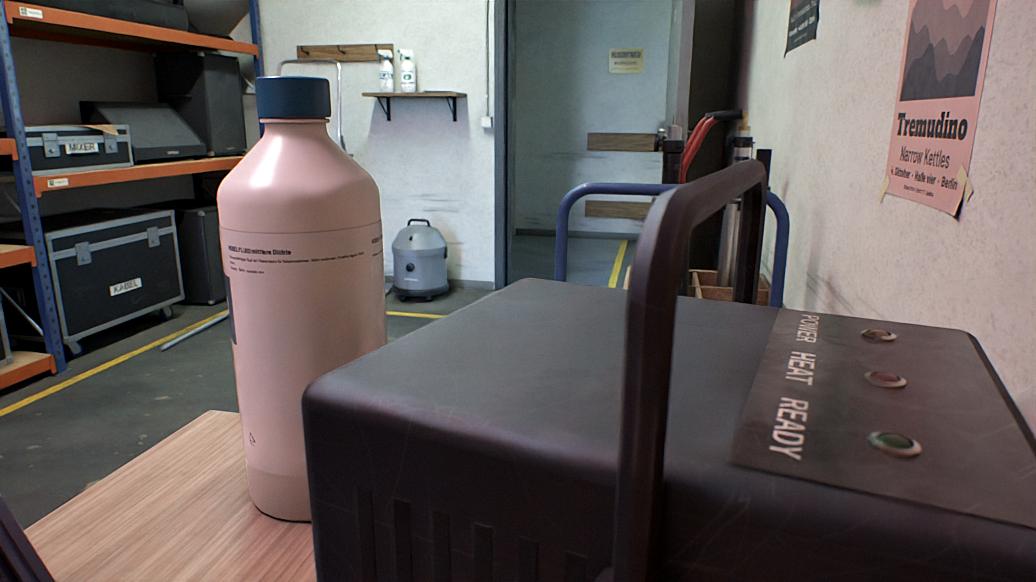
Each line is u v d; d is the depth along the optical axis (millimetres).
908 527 137
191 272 3890
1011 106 691
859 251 1183
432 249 3949
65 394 2669
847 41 1337
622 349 238
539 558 179
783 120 1993
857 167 1224
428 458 188
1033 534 132
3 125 3161
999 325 691
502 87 3993
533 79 6038
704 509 154
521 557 181
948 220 828
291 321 337
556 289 322
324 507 213
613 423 180
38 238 2737
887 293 1029
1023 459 160
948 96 846
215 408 2556
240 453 444
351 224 341
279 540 353
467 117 4096
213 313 3794
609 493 164
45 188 2757
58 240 2878
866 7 1220
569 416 184
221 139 4026
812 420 181
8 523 258
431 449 187
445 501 189
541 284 331
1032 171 645
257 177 327
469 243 4300
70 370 2915
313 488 214
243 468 425
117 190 3877
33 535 354
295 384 346
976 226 754
